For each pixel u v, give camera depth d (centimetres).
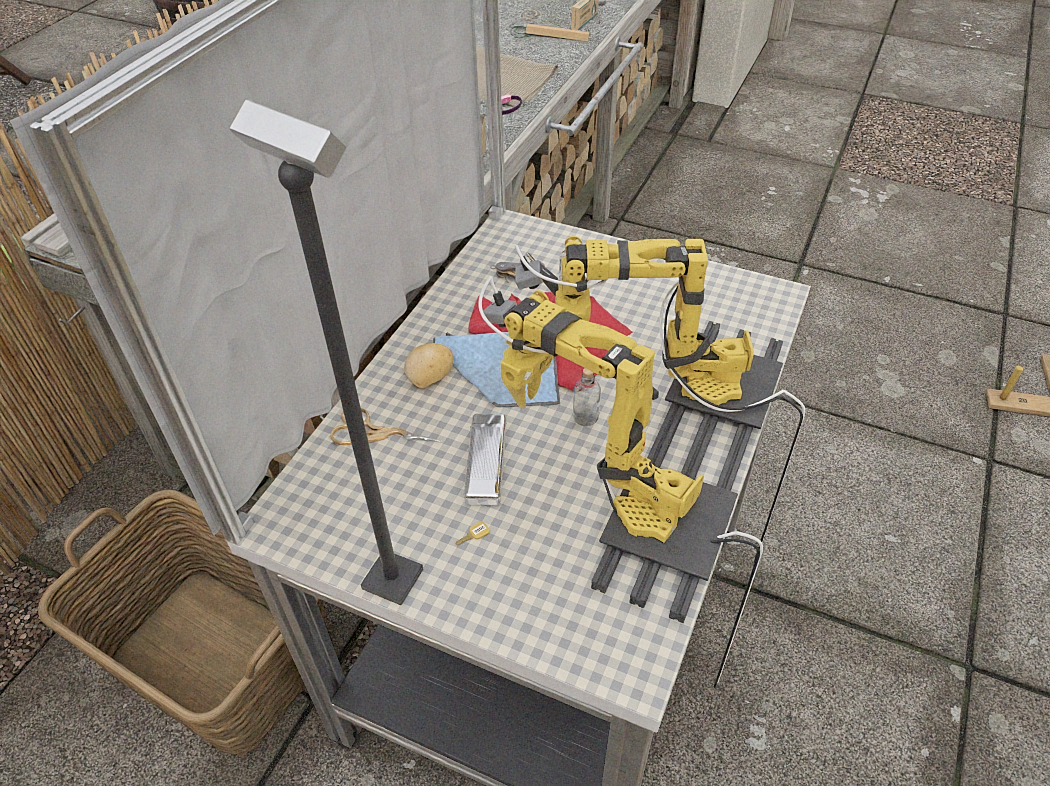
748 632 183.0
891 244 275.8
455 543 114.9
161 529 182.0
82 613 170.6
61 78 364.9
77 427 208.1
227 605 188.2
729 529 197.6
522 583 110.7
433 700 149.2
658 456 122.3
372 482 95.3
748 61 353.2
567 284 113.4
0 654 181.6
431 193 146.2
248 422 116.5
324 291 75.2
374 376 137.1
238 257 102.8
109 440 222.9
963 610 185.7
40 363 192.6
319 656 140.1
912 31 384.6
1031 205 290.0
